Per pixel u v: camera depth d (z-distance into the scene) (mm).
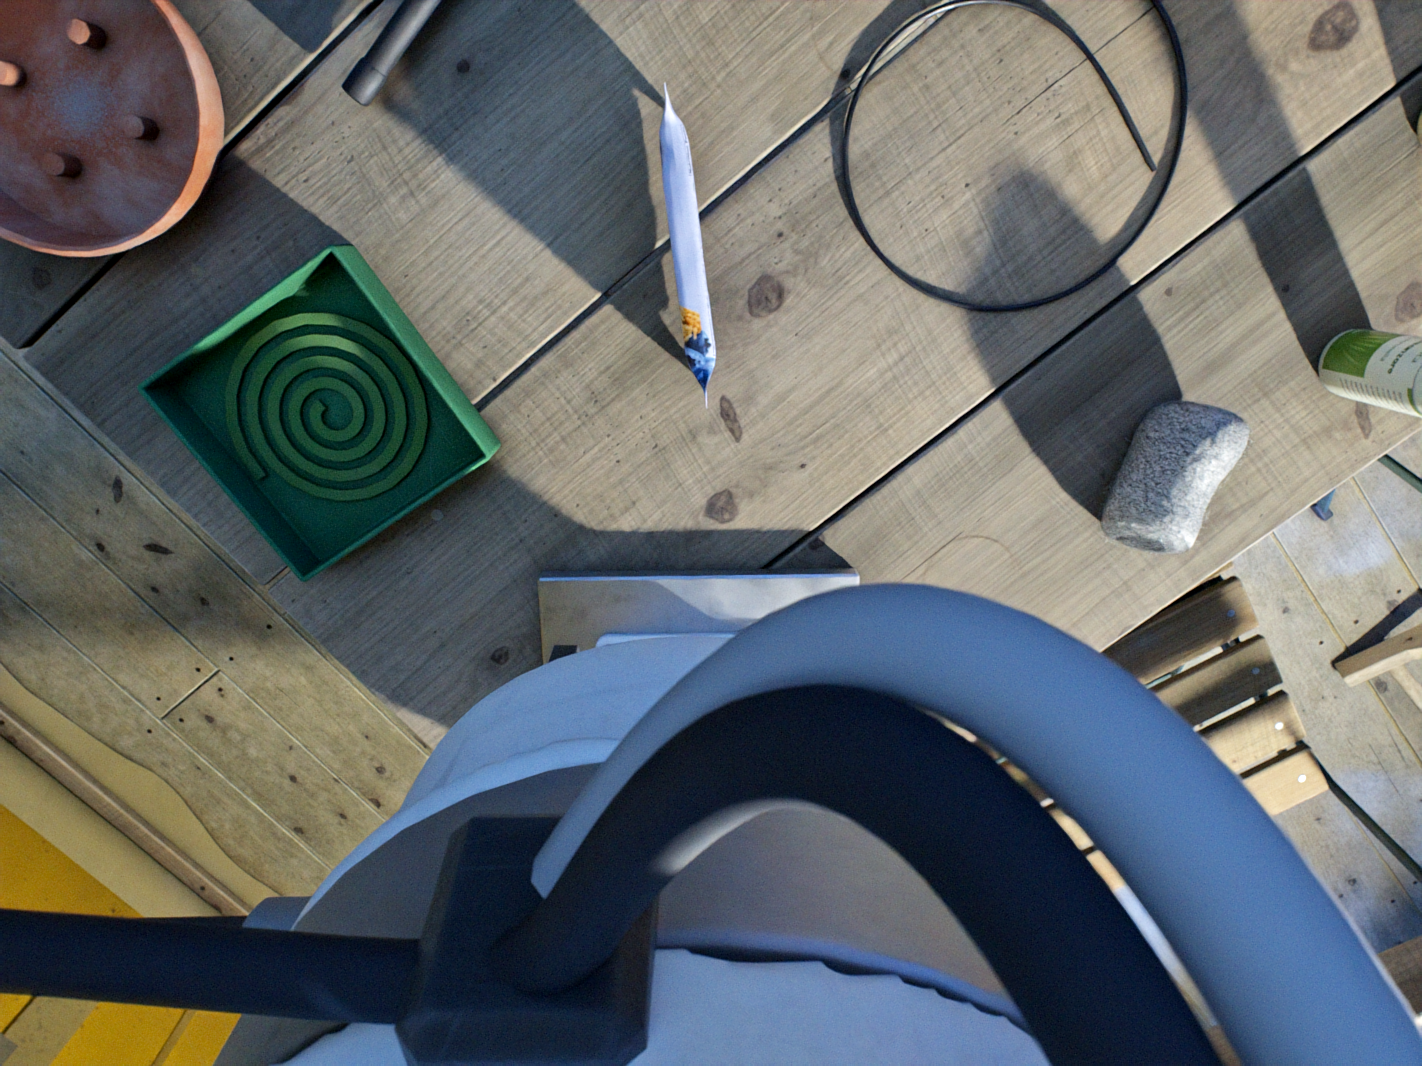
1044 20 491
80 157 492
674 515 570
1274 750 975
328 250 486
